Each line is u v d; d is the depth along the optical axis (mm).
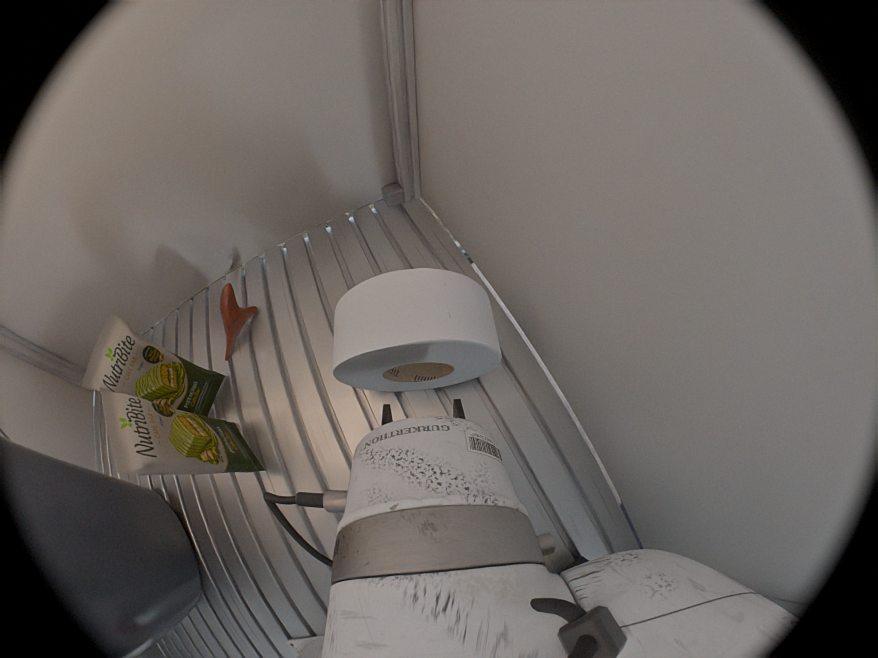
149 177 162
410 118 280
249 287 347
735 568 64
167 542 143
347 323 183
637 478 192
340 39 165
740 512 75
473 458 100
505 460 256
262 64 149
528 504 235
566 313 223
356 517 69
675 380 130
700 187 72
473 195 273
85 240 133
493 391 287
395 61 200
